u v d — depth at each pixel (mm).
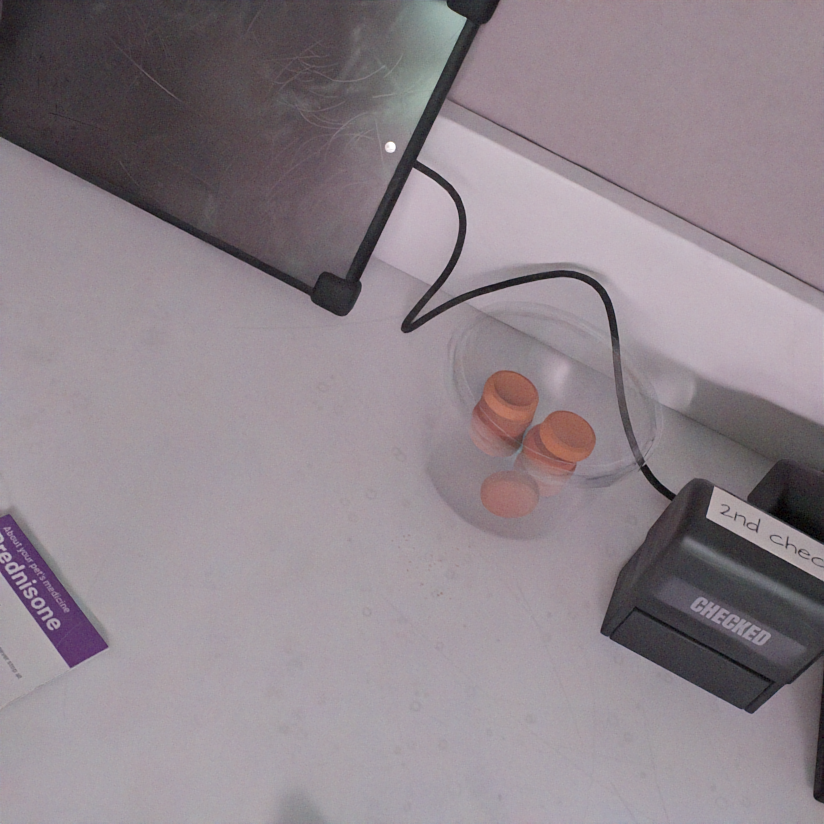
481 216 615
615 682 523
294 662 477
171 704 448
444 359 621
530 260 623
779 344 606
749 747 523
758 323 602
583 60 566
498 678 504
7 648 438
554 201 596
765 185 576
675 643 523
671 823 485
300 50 566
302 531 520
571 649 527
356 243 593
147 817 417
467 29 550
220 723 450
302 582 503
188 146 591
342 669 482
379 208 585
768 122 556
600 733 503
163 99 586
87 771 421
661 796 492
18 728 423
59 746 423
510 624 525
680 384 641
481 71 587
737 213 590
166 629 468
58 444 508
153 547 490
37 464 497
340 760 456
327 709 469
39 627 448
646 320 623
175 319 577
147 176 600
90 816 411
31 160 616
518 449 596
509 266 629
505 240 620
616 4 544
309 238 596
